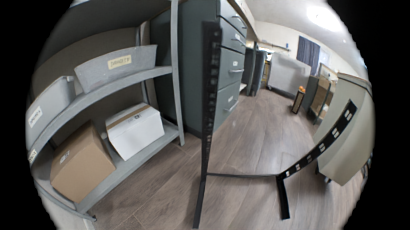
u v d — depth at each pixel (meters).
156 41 0.486
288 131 0.815
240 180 0.489
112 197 0.335
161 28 0.409
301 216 0.207
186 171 0.540
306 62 1.851
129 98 0.616
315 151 0.228
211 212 0.360
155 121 0.488
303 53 1.746
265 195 0.394
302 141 0.687
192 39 0.370
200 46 0.372
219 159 0.608
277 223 0.244
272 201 0.356
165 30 0.406
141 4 0.154
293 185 0.391
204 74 0.110
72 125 0.278
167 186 0.460
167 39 0.438
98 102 0.421
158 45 0.496
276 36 2.165
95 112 0.420
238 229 0.276
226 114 0.729
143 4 0.159
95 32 0.170
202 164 0.298
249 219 0.308
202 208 0.377
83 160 0.200
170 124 0.650
